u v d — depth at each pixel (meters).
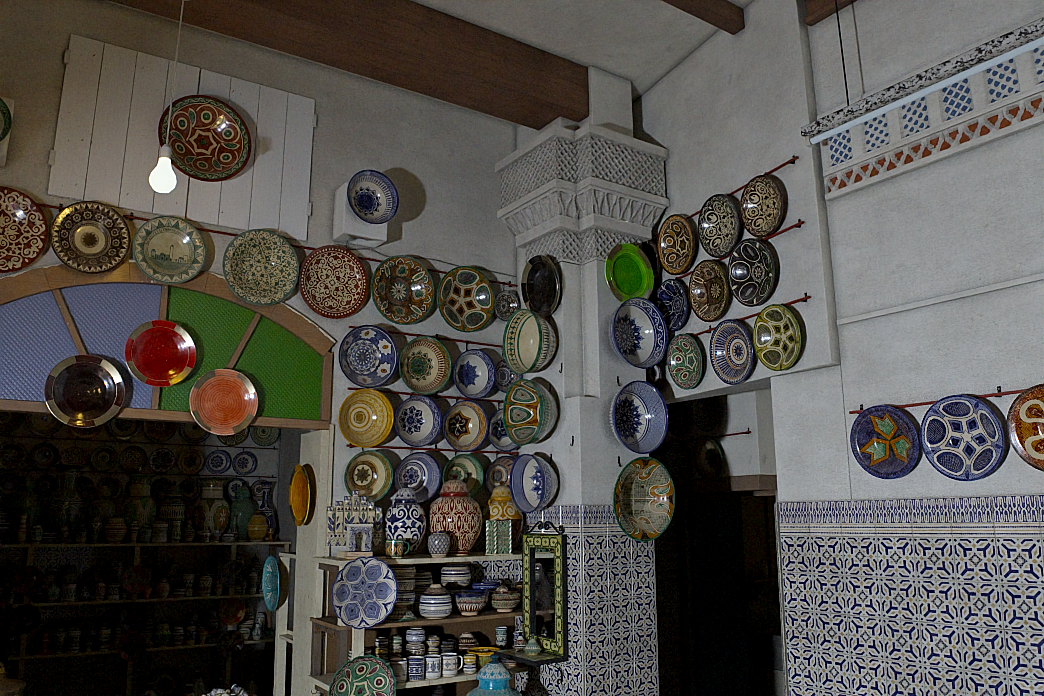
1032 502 2.548
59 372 3.345
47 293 3.426
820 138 3.172
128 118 3.723
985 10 2.854
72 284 3.459
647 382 3.957
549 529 3.966
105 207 3.539
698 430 5.367
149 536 7.732
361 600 3.534
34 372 3.346
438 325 4.508
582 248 4.228
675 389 4.172
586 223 4.154
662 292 4.222
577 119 4.386
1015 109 2.725
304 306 4.079
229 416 3.740
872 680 2.938
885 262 3.104
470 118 4.887
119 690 7.476
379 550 4.079
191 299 3.777
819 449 3.264
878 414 2.978
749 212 3.650
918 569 2.845
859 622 3.014
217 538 8.108
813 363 3.281
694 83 4.220
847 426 3.167
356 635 3.514
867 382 3.115
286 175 4.131
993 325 2.727
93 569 7.743
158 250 3.676
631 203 4.218
